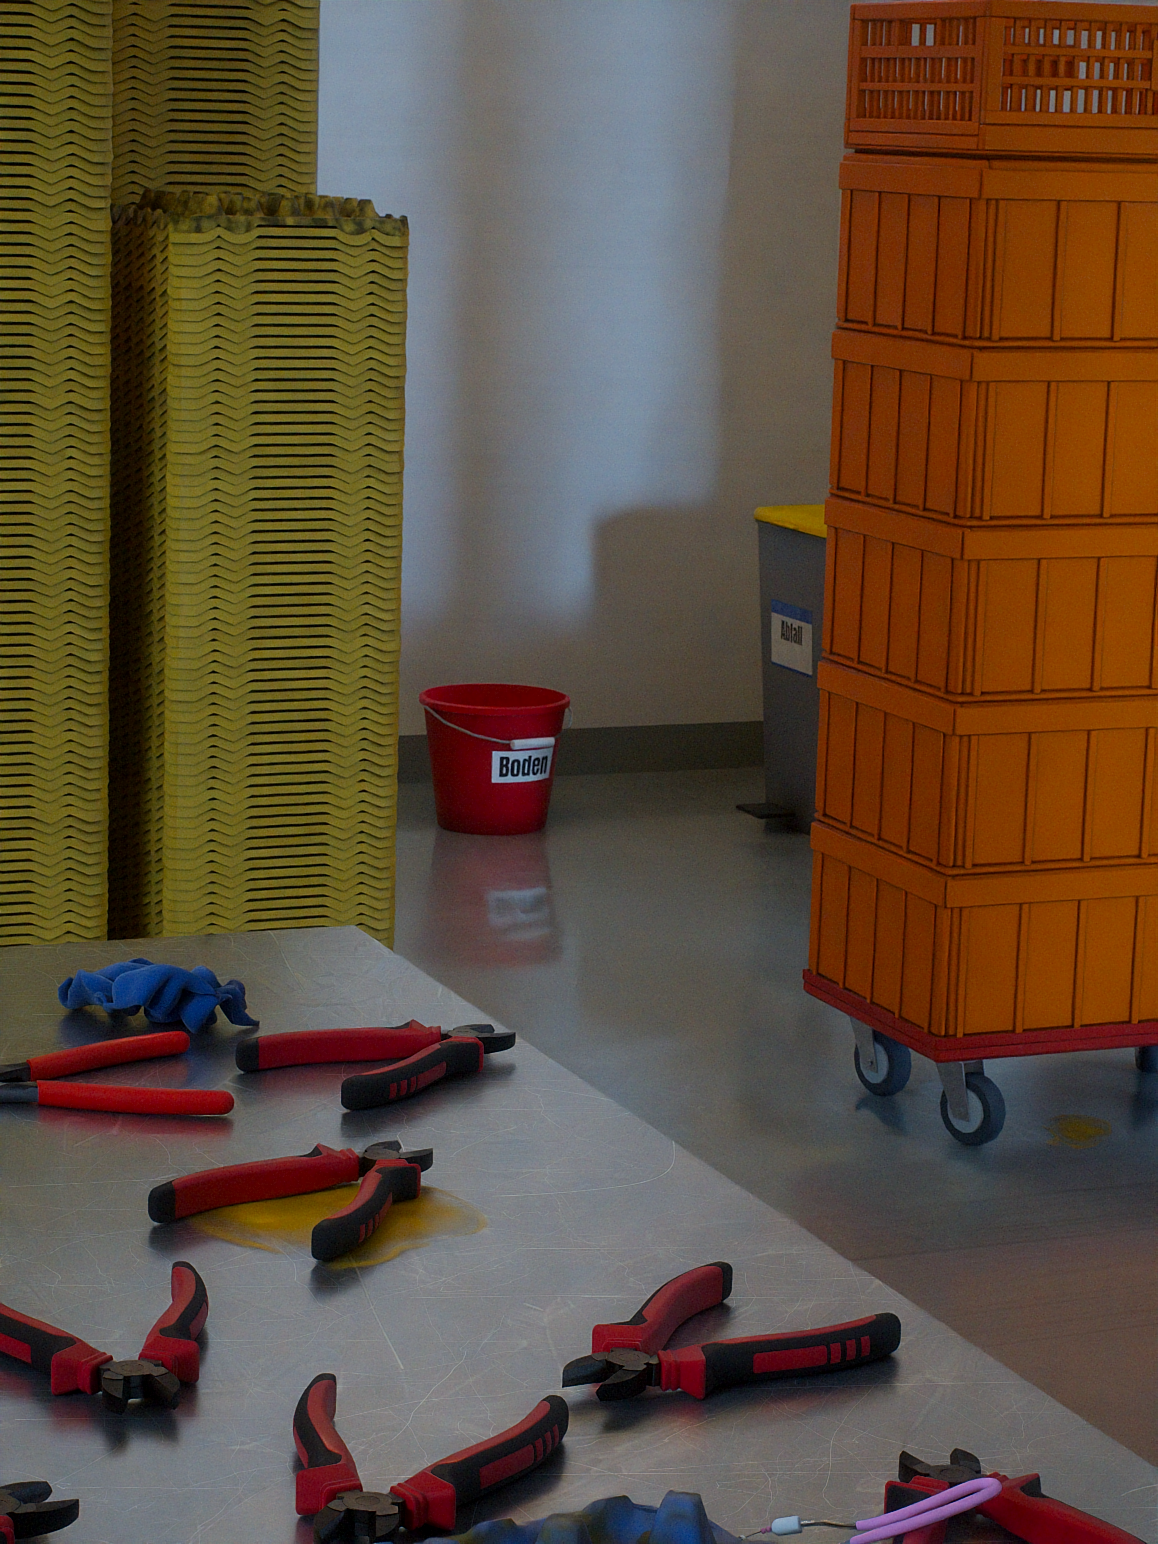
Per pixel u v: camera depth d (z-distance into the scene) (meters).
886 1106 5.036
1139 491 4.731
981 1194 4.637
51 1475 1.368
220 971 2.163
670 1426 1.438
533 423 7.289
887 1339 1.518
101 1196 1.715
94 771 4.183
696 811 7.118
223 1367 1.489
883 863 4.882
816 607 6.782
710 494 7.470
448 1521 1.321
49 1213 1.686
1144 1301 4.236
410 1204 1.715
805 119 7.399
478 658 7.335
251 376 4.164
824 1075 5.188
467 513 7.269
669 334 7.369
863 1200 4.596
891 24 4.901
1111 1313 4.190
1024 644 4.706
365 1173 1.742
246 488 4.184
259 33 4.441
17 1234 1.654
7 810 4.146
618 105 7.235
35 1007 2.064
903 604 4.804
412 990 2.130
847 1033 5.430
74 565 4.125
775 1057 5.279
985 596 4.667
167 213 4.123
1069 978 4.826
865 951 4.952
